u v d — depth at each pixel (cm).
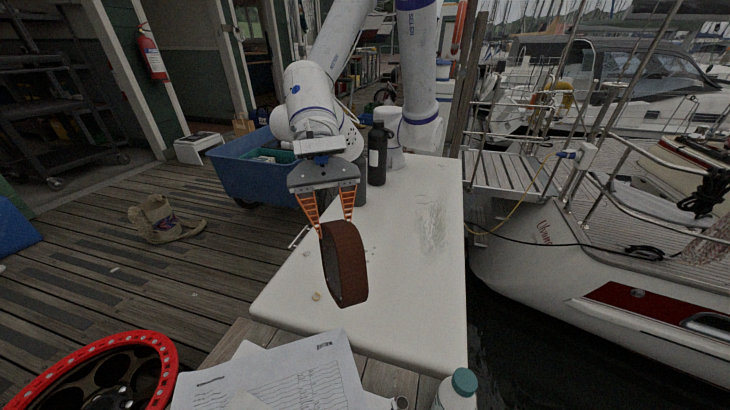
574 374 202.4
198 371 51.1
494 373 203.0
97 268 155.3
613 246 172.5
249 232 184.8
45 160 246.0
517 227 252.4
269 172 144.8
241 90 380.3
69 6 251.6
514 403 186.2
